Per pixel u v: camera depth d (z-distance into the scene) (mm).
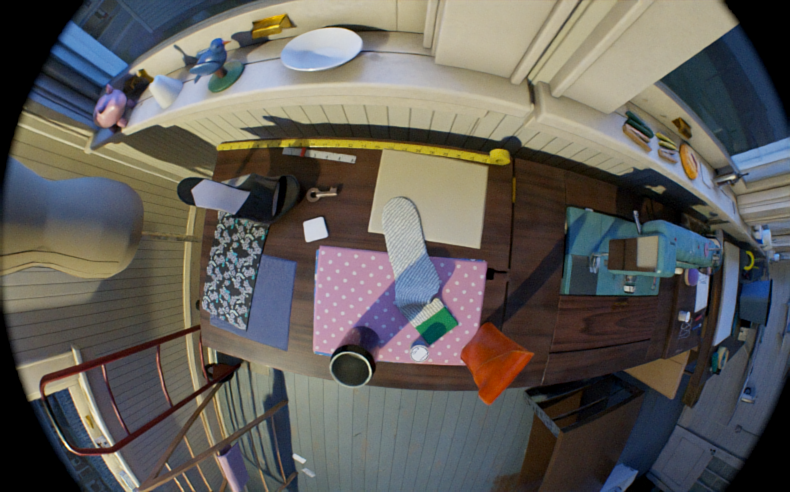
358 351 313
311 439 1126
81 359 243
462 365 424
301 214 428
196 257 1042
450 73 256
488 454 1139
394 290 425
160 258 791
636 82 168
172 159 617
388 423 1139
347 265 425
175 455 592
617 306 433
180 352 887
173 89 235
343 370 350
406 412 1144
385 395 1145
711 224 472
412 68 256
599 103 243
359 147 433
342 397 1141
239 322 415
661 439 1149
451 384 422
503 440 1144
